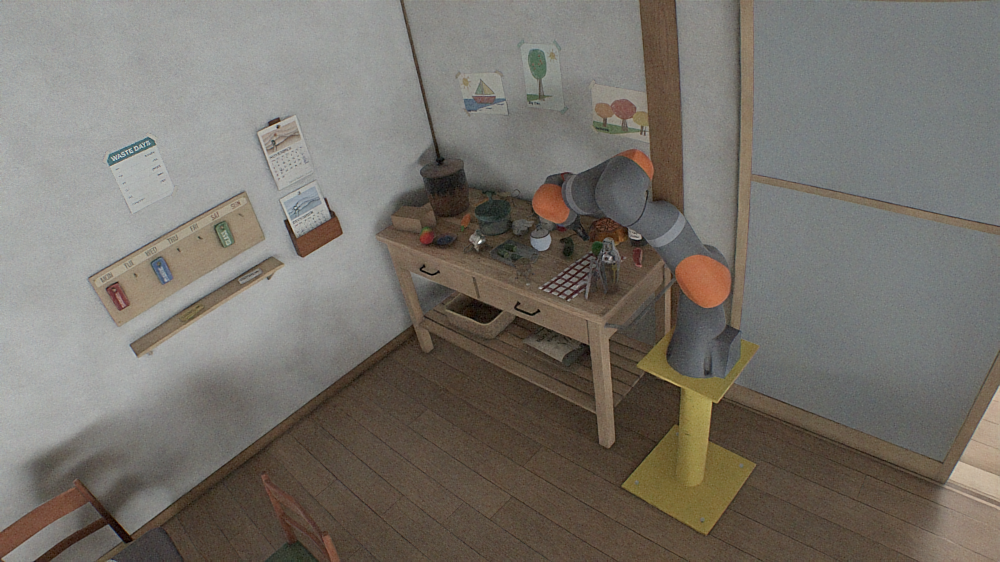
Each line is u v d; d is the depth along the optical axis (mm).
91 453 2262
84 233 2042
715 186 2207
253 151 2519
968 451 2129
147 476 2499
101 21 1867
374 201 3124
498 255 2613
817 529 2031
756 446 2441
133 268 2223
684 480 2325
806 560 1938
